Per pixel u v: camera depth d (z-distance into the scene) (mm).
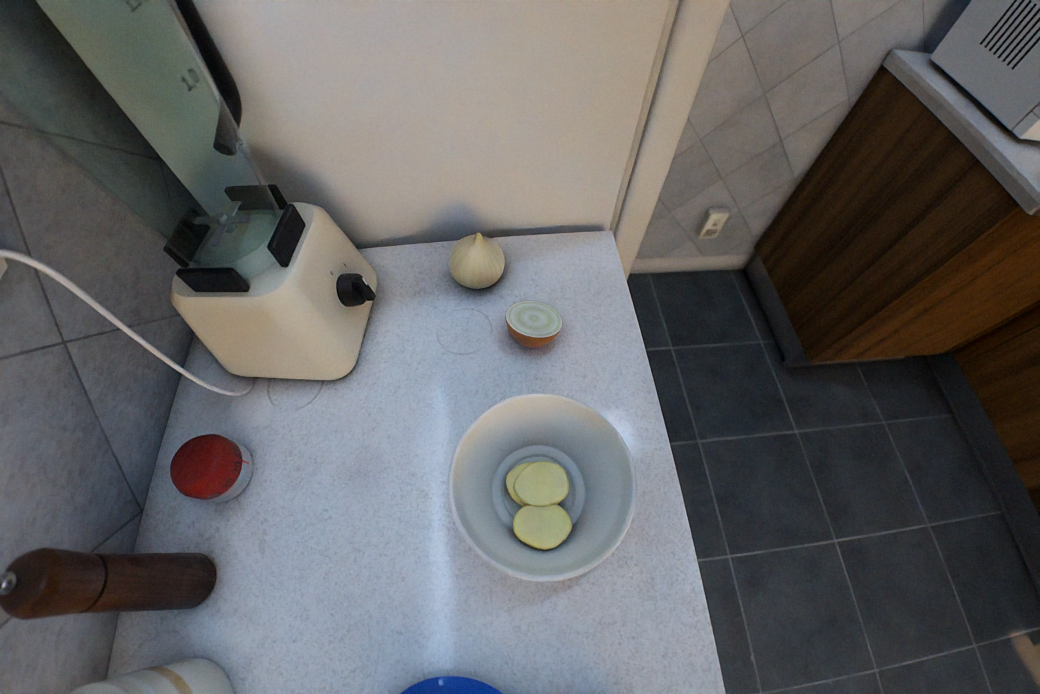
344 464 416
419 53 349
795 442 1343
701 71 378
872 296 1037
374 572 369
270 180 456
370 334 486
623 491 343
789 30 834
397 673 332
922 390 1420
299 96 372
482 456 380
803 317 1319
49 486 302
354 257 447
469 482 363
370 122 406
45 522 295
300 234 368
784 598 1130
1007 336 1128
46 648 280
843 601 1118
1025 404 1089
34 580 215
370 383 457
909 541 1184
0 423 268
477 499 365
